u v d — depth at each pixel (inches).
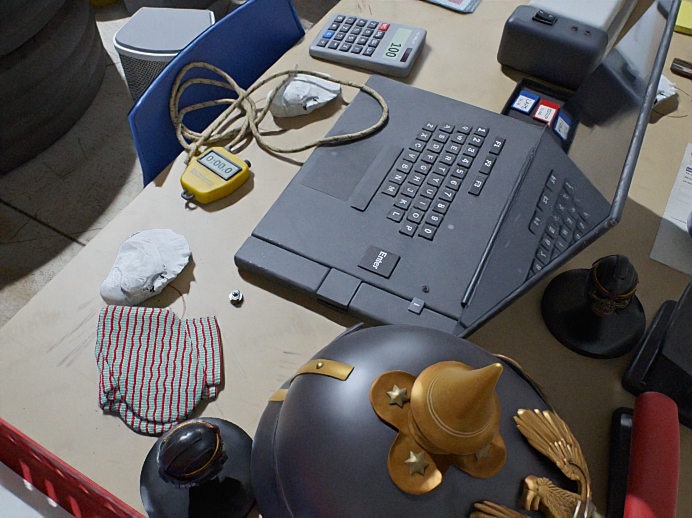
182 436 17.53
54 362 22.54
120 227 26.41
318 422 15.90
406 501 14.73
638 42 21.60
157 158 29.60
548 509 15.06
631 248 26.07
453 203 26.36
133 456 20.51
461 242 25.09
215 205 27.22
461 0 36.97
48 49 64.11
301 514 16.25
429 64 33.53
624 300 21.40
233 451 20.27
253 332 23.42
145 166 28.39
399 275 24.07
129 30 56.29
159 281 23.94
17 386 21.94
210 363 22.25
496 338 23.39
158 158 29.69
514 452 15.71
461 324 21.88
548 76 31.94
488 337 23.41
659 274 25.27
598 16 31.38
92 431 21.00
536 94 31.94
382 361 16.54
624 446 20.53
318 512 15.53
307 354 22.89
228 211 27.02
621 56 22.79
